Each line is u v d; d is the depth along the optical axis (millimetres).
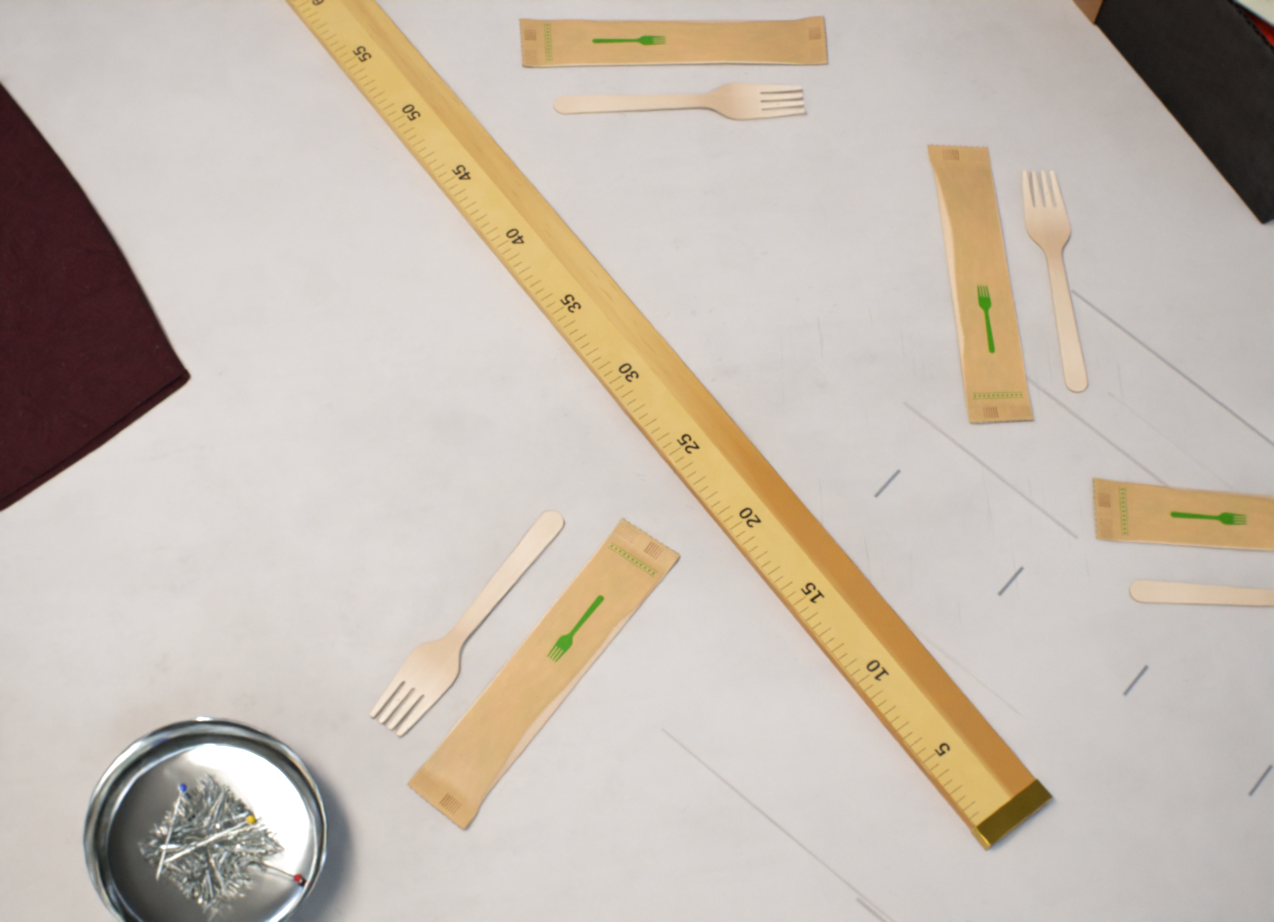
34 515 987
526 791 941
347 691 957
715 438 1022
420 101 1103
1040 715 974
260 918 893
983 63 1152
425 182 1089
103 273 1043
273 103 1107
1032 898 933
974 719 963
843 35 1154
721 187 1100
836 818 945
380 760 943
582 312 1049
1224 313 1086
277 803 919
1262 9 1100
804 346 1059
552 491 1012
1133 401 1057
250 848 901
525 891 919
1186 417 1055
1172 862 944
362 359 1038
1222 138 1108
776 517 1004
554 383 1039
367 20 1127
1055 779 960
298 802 918
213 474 1003
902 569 1005
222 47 1122
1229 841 951
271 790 921
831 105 1130
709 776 950
